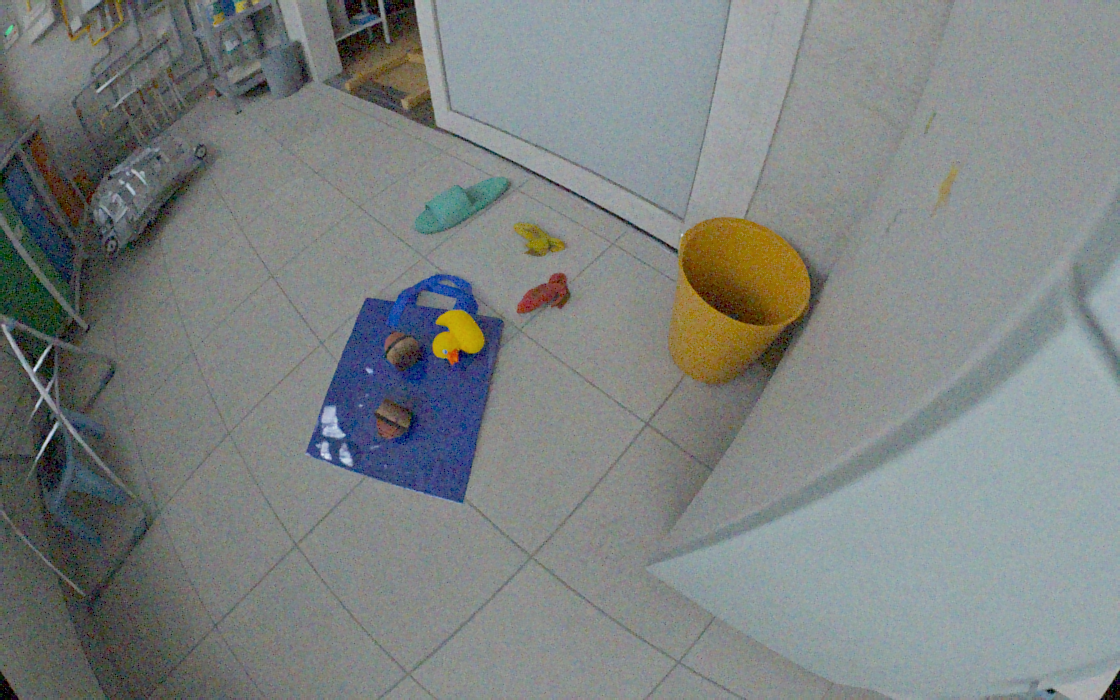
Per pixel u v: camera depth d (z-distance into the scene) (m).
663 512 0.671
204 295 0.936
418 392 0.775
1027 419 0.061
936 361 0.111
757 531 0.215
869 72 0.423
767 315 0.771
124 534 0.547
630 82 0.762
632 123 0.832
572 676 0.518
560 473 0.713
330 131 1.344
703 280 0.823
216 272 0.982
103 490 0.528
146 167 1.008
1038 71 0.062
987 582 0.092
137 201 0.989
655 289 0.924
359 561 0.614
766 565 0.241
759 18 0.495
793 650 0.372
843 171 0.561
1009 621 0.084
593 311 0.893
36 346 0.657
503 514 0.673
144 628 0.428
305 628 0.530
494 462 0.723
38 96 0.708
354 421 0.748
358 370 0.794
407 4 2.276
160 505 0.611
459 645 0.544
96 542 0.495
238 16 1.242
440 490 0.691
